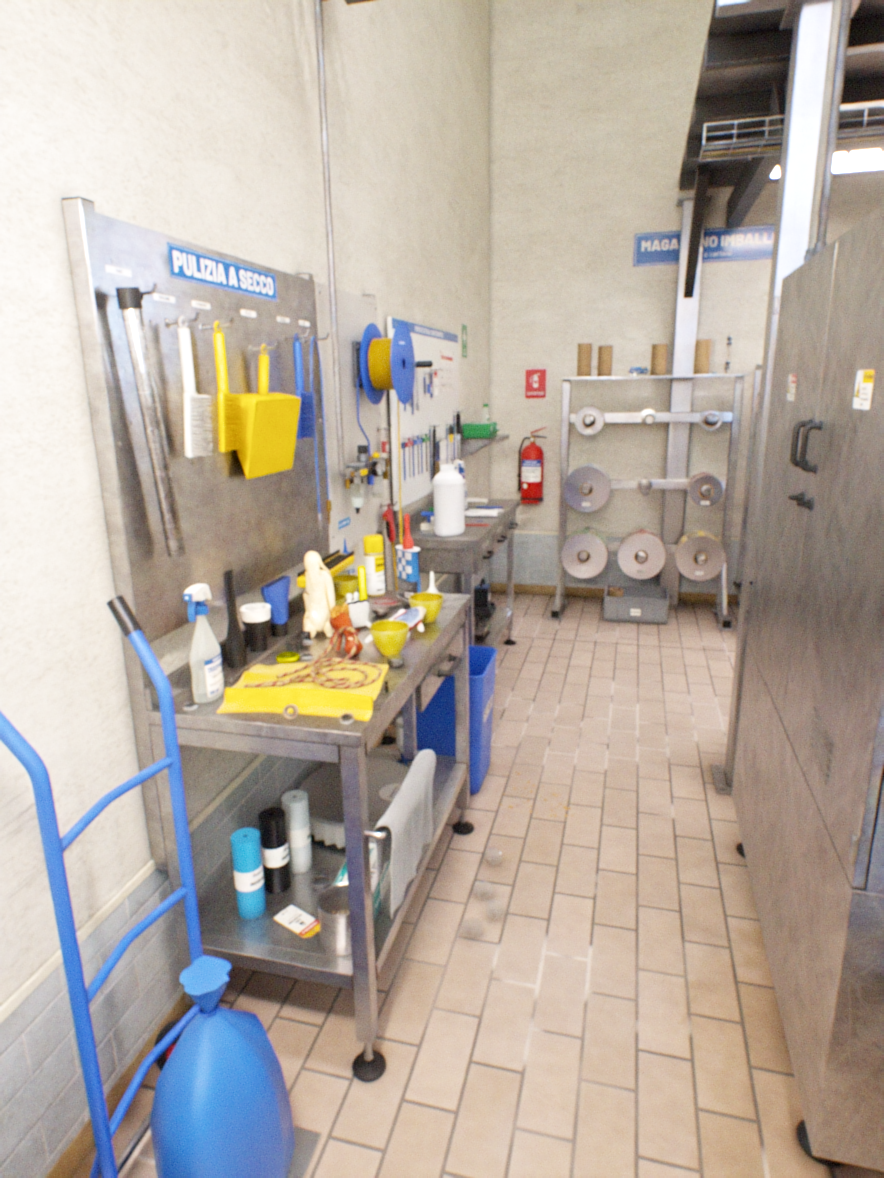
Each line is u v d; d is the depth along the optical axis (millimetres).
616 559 5316
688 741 3225
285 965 1666
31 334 1283
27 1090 1353
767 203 4525
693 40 4409
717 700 3634
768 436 2151
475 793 2840
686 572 4829
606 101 4606
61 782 1406
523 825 2633
